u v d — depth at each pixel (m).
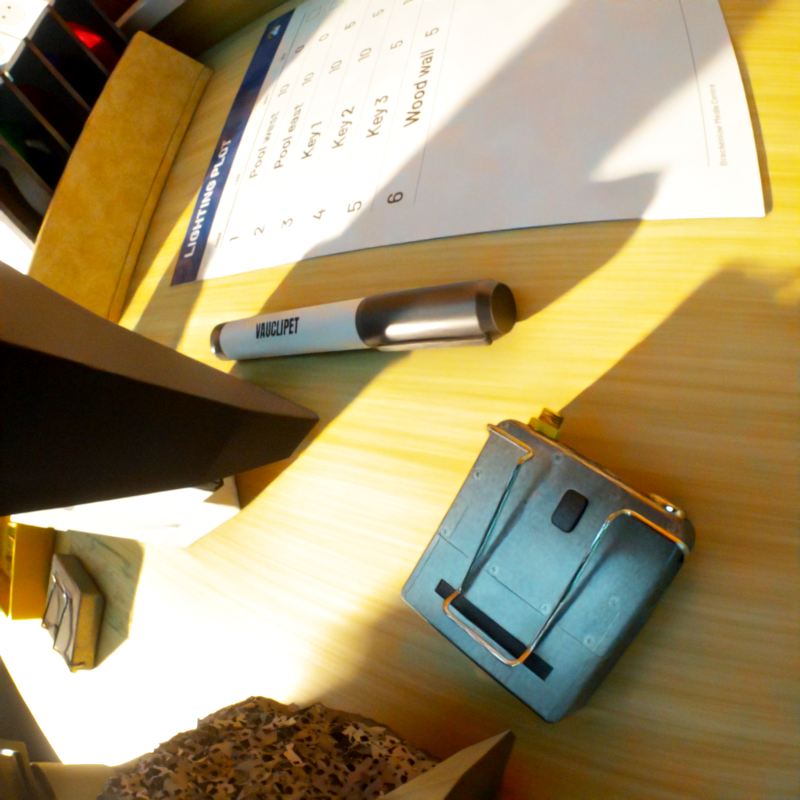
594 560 0.126
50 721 0.347
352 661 0.184
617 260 0.157
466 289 0.167
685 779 0.108
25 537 0.350
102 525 0.215
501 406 0.172
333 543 0.201
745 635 0.111
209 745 0.104
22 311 0.058
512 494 0.143
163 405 0.072
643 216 0.153
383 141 0.232
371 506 0.194
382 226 0.220
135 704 0.265
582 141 0.171
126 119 0.345
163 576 0.266
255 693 0.209
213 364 0.274
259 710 0.124
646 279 0.150
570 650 0.123
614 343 0.153
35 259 0.314
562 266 0.168
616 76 0.166
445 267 0.197
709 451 0.130
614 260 0.158
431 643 0.168
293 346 0.218
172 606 0.257
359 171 0.237
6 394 0.058
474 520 0.148
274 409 0.085
